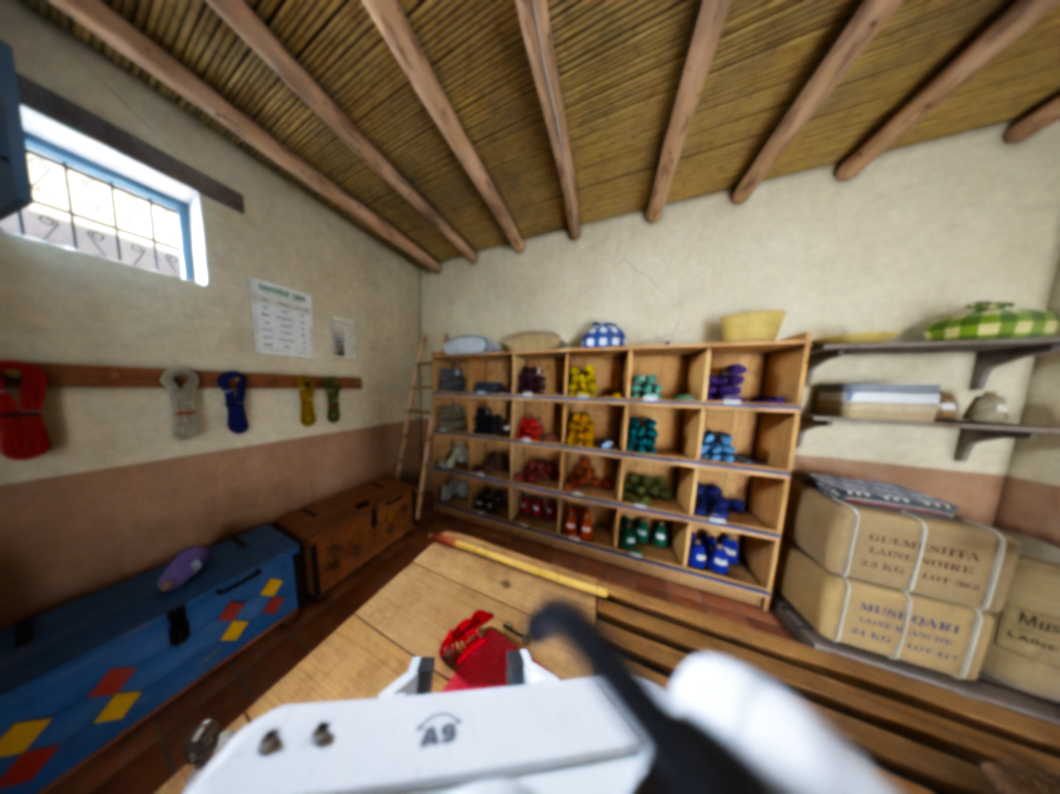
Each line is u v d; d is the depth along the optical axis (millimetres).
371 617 581
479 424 2322
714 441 1687
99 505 1031
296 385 1721
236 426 1393
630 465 2024
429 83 997
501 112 1196
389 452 2593
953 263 1222
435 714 95
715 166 1438
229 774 71
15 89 677
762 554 1501
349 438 2154
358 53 975
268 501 1616
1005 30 771
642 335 1913
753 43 911
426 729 88
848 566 1125
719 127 1218
